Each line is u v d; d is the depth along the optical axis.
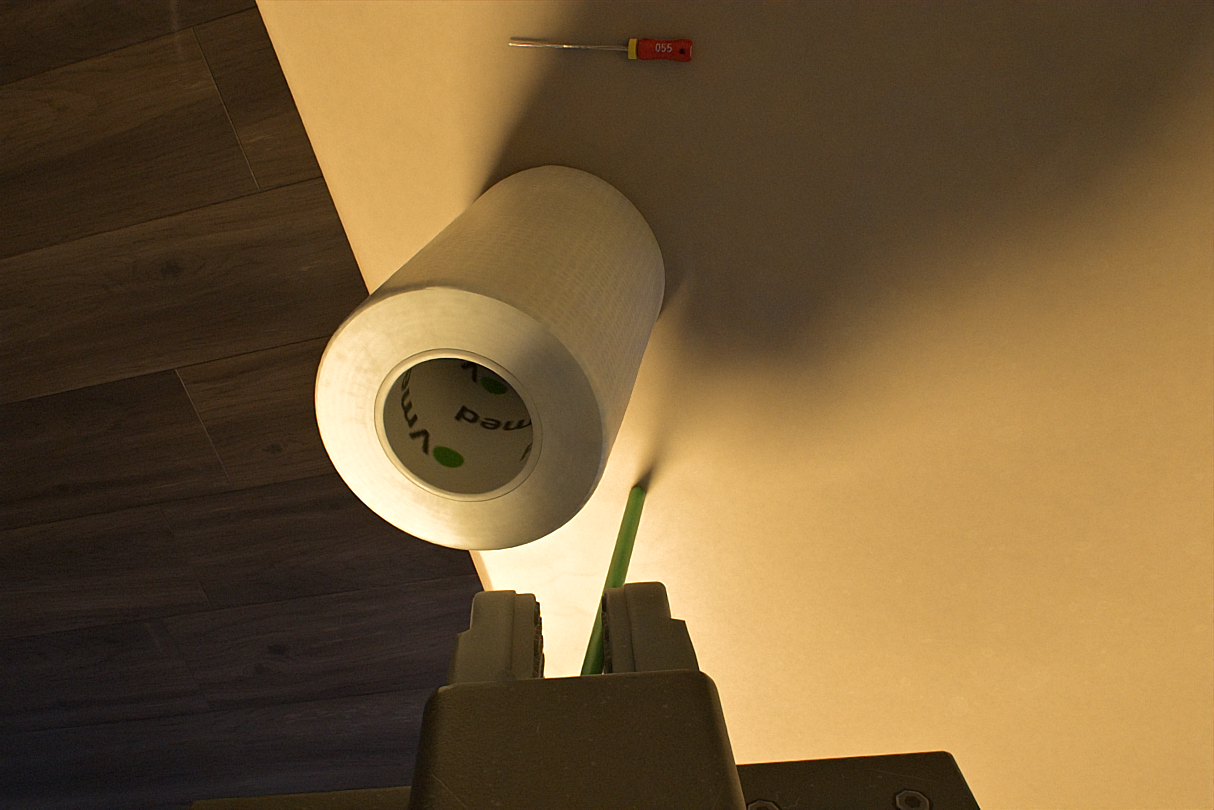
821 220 0.199
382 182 0.209
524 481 0.148
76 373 1.284
